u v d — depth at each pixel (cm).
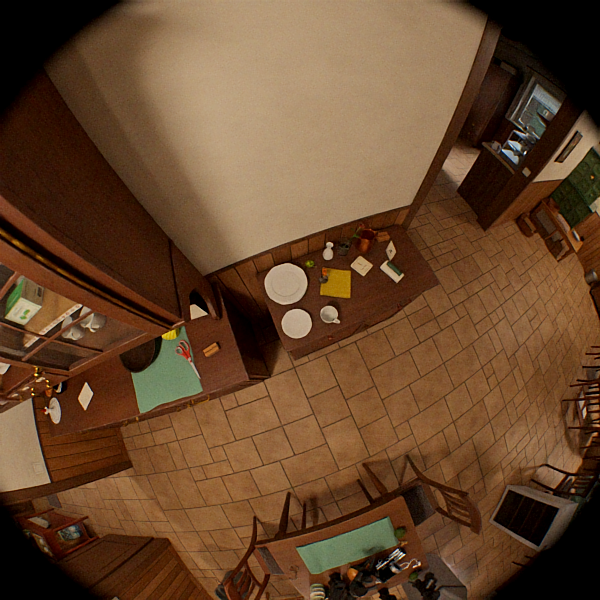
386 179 84.7
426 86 41.5
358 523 78.6
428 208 229.6
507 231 217.5
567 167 108.2
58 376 48.8
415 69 35.5
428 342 179.9
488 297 189.2
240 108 40.3
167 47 19.0
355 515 81.7
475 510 60.6
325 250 112.1
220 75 30.2
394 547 69.6
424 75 37.3
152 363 96.7
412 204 109.2
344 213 99.3
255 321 188.7
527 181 125.6
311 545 74.5
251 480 150.4
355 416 164.8
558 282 187.7
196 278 86.7
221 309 103.9
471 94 41.8
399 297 109.4
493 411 151.3
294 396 173.1
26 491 37.7
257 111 42.7
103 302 33.2
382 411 164.3
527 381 154.7
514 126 193.6
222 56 25.9
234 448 160.3
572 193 136.2
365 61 33.5
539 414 138.8
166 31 15.4
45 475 61.0
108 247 32.7
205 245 83.3
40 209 15.8
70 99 16.6
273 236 96.4
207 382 93.1
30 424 71.2
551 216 182.8
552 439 122.6
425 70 35.4
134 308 41.6
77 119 21.7
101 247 30.4
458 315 185.8
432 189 241.2
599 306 152.9
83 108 20.5
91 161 28.3
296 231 99.4
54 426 83.4
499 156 148.4
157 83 25.7
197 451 159.5
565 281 187.2
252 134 48.8
